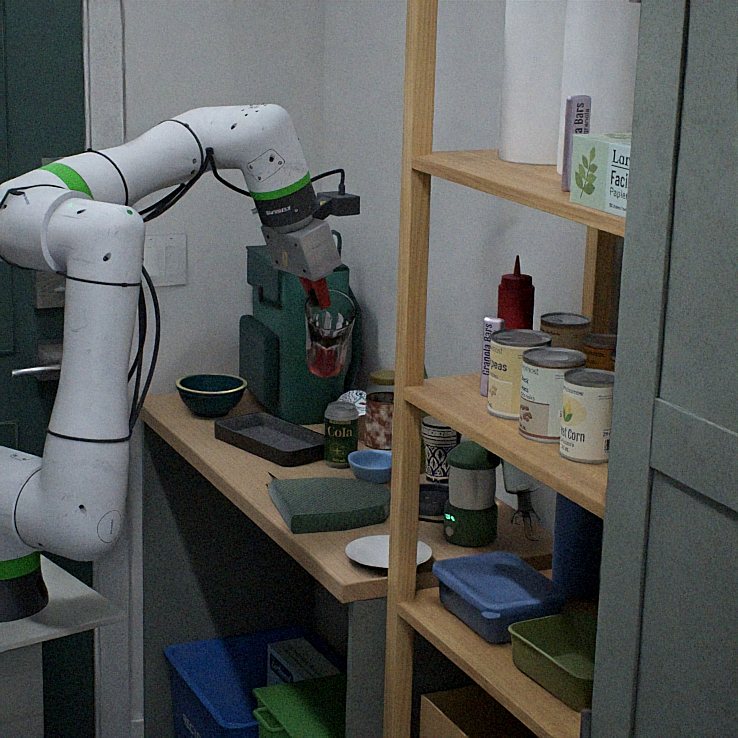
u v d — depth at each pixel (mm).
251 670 3896
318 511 2879
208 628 3860
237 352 3756
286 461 3206
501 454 2285
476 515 2813
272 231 2769
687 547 1666
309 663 3703
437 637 2520
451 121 3149
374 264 3520
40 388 3584
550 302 2875
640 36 1653
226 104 3597
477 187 2282
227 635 3886
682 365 1646
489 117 3014
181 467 3727
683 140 1613
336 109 3630
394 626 2658
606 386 2187
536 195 2140
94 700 3839
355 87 3530
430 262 3280
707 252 1593
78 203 2357
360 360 3536
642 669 1761
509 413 2395
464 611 2553
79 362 2339
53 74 3426
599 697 1833
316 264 2738
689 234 1617
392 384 3235
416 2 2399
